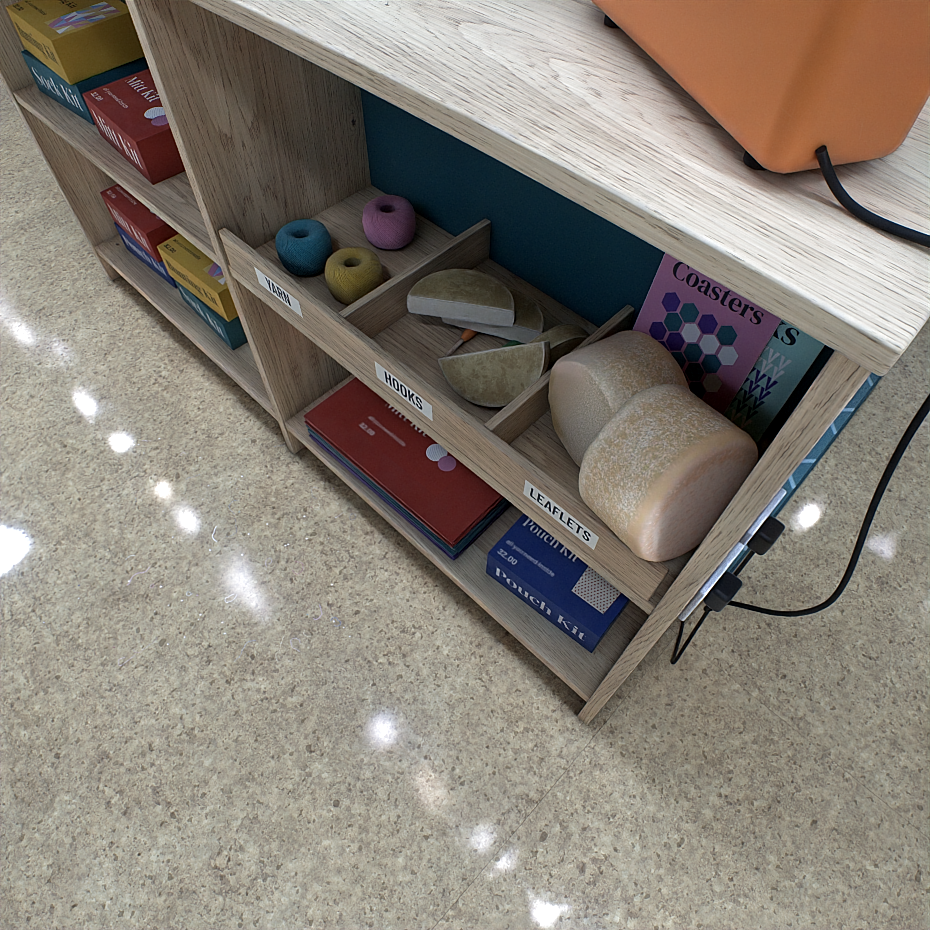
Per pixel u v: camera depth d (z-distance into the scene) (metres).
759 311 0.676
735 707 1.100
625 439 0.570
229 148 0.839
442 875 0.958
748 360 0.711
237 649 1.142
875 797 1.021
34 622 1.159
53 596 1.188
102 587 1.200
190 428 1.404
